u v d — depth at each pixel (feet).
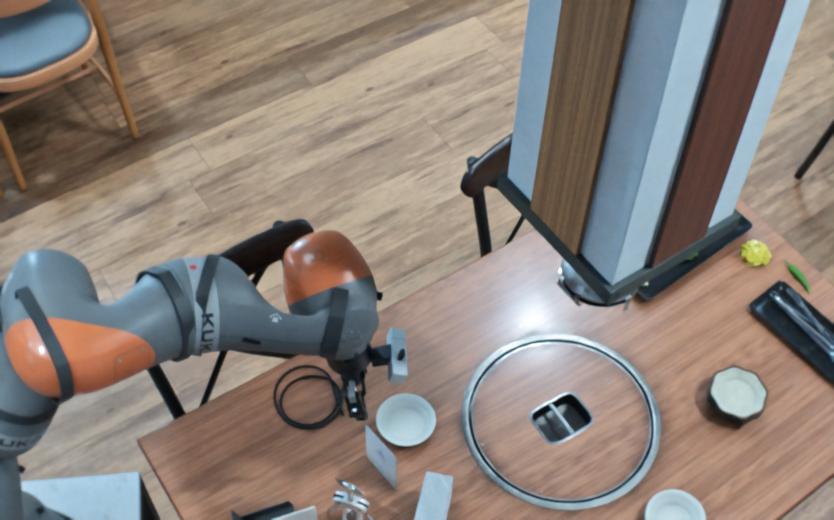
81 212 10.843
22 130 11.605
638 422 6.658
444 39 12.709
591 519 6.222
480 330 7.088
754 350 7.020
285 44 12.596
